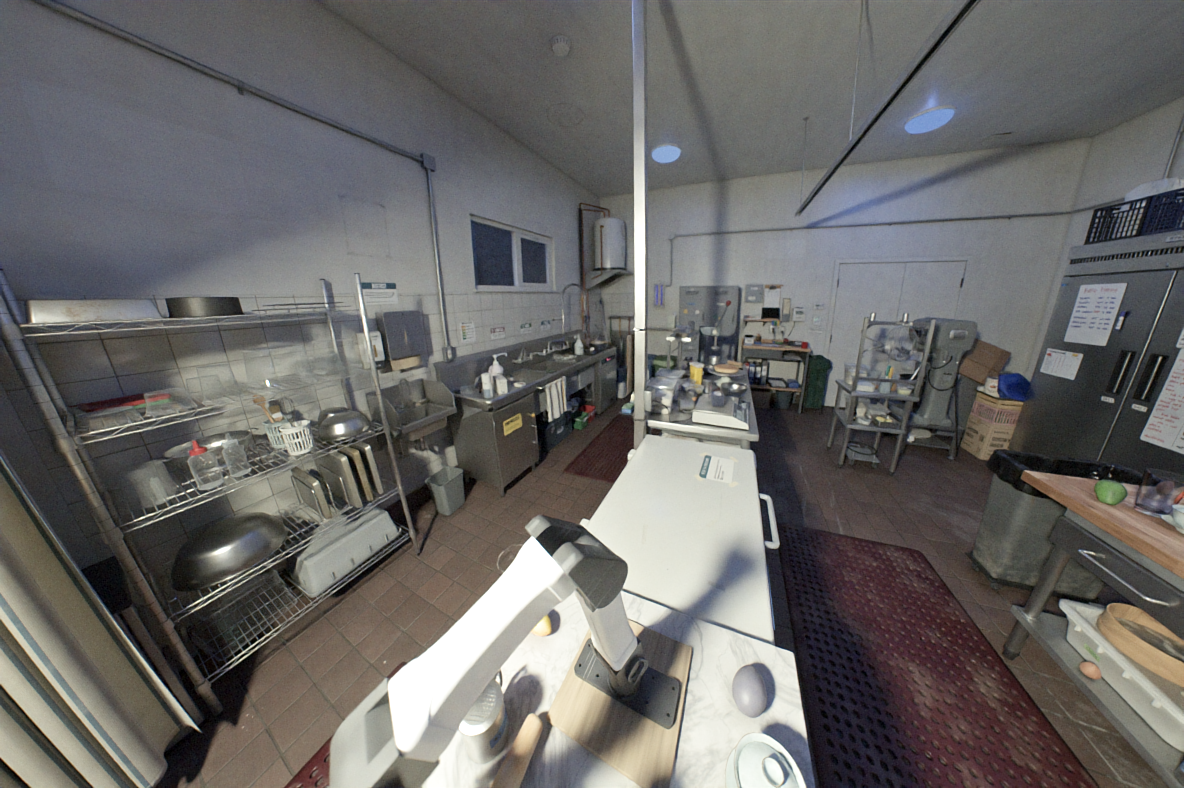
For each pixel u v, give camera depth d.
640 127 1.320
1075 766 0.793
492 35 1.675
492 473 2.298
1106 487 0.863
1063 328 2.054
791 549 1.743
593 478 2.615
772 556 1.716
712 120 2.630
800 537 1.831
